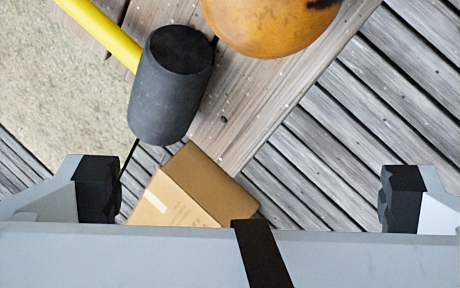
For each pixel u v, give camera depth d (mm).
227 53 525
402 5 1284
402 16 1299
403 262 132
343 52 1440
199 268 129
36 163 2785
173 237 137
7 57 2394
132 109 546
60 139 2533
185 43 513
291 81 501
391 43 1352
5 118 2720
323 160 1701
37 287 123
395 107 1444
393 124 1477
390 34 1340
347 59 1445
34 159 2777
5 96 2596
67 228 140
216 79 552
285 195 1875
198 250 134
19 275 125
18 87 2483
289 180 1825
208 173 1954
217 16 364
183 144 2034
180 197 1927
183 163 1938
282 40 360
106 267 128
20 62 2357
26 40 2240
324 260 132
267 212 1979
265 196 1939
